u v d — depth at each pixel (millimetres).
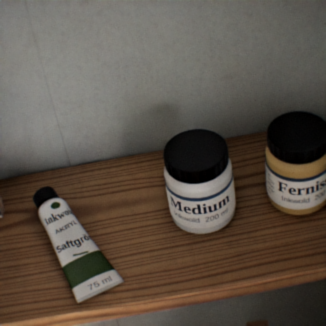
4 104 767
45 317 677
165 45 745
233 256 702
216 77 779
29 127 791
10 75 744
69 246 716
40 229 763
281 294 1041
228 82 785
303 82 797
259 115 820
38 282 709
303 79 794
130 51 744
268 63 775
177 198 702
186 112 805
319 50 771
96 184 802
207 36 744
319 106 822
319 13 740
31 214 781
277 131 698
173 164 683
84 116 791
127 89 775
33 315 679
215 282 682
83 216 769
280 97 807
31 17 703
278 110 818
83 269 699
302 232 713
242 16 733
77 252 713
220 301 1033
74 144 814
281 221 727
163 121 809
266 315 1070
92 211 772
